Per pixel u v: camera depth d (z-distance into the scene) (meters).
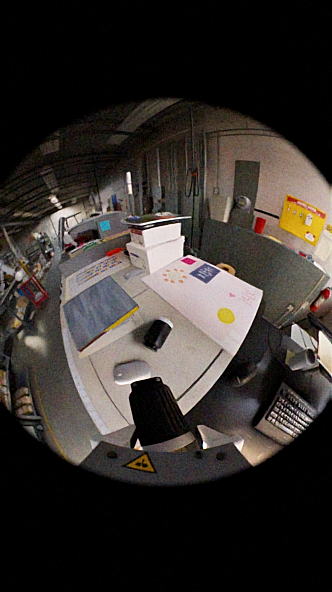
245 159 0.549
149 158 1.378
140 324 0.371
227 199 0.997
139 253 0.531
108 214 0.702
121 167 1.986
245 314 0.365
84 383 0.215
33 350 0.959
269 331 0.351
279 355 0.267
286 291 0.944
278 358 0.258
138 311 0.416
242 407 0.180
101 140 0.687
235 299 0.422
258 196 0.809
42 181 0.973
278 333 0.336
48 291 2.125
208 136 0.531
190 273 0.562
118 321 0.373
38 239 3.200
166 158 1.210
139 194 2.279
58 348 1.105
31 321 1.387
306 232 0.546
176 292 0.469
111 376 0.245
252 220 0.977
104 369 0.258
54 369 0.861
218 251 1.553
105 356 0.289
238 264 1.398
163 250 0.559
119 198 1.049
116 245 0.821
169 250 0.594
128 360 0.285
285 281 0.914
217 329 0.336
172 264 0.631
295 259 0.704
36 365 0.800
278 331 0.343
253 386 0.221
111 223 0.750
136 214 3.037
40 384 0.619
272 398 0.155
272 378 0.216
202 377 0.240
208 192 1.284
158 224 0.468
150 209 2.331
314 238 0.481
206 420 0.176
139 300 0.456
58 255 4.473
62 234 0.515
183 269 0.590
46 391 0.588
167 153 1.064
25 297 1.489
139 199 2.520
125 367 0.251
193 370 0.258
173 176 1.385
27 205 1.507
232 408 0.187
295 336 0.319
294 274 0.778
